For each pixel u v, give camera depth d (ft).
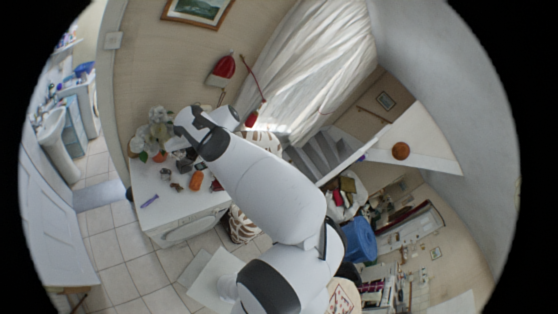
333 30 1.881
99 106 1.044
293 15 1.356
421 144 3.816
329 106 5.101
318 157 7.668
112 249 2.154
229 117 1.239
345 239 0.701
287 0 1.239
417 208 8.301
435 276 2.706
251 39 1.936
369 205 7.945
